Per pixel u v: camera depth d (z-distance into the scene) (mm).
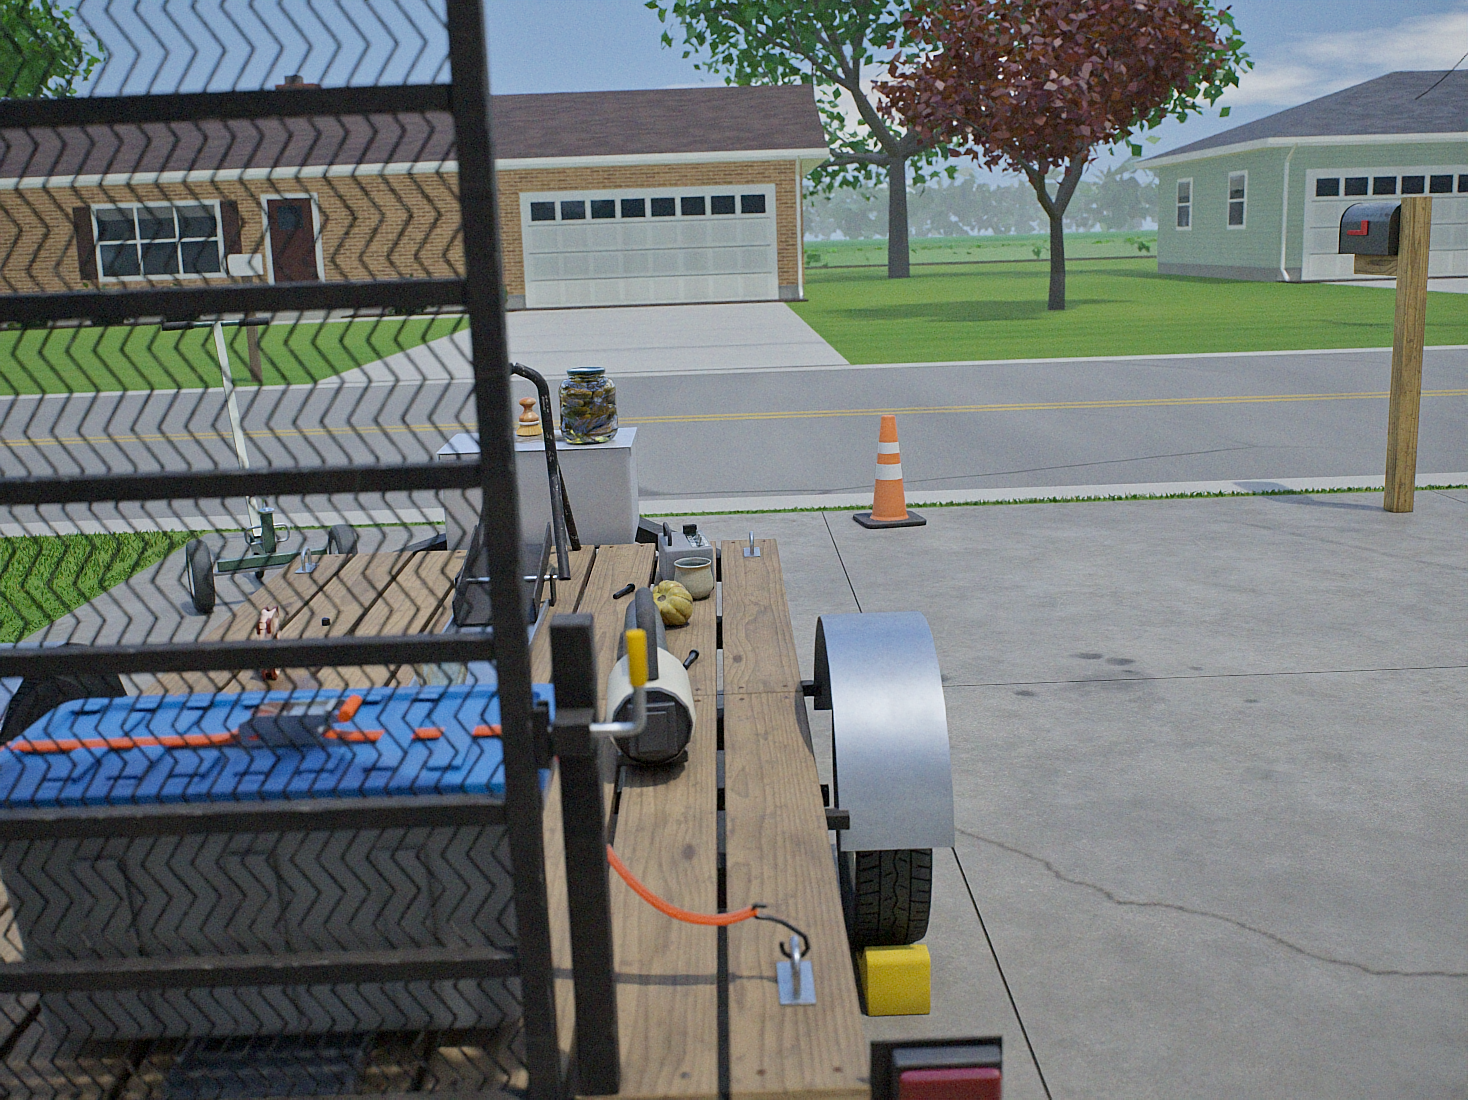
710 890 1895
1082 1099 2052
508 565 1287
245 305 1231
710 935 1780
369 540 6241
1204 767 3298
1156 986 2352
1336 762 3298
